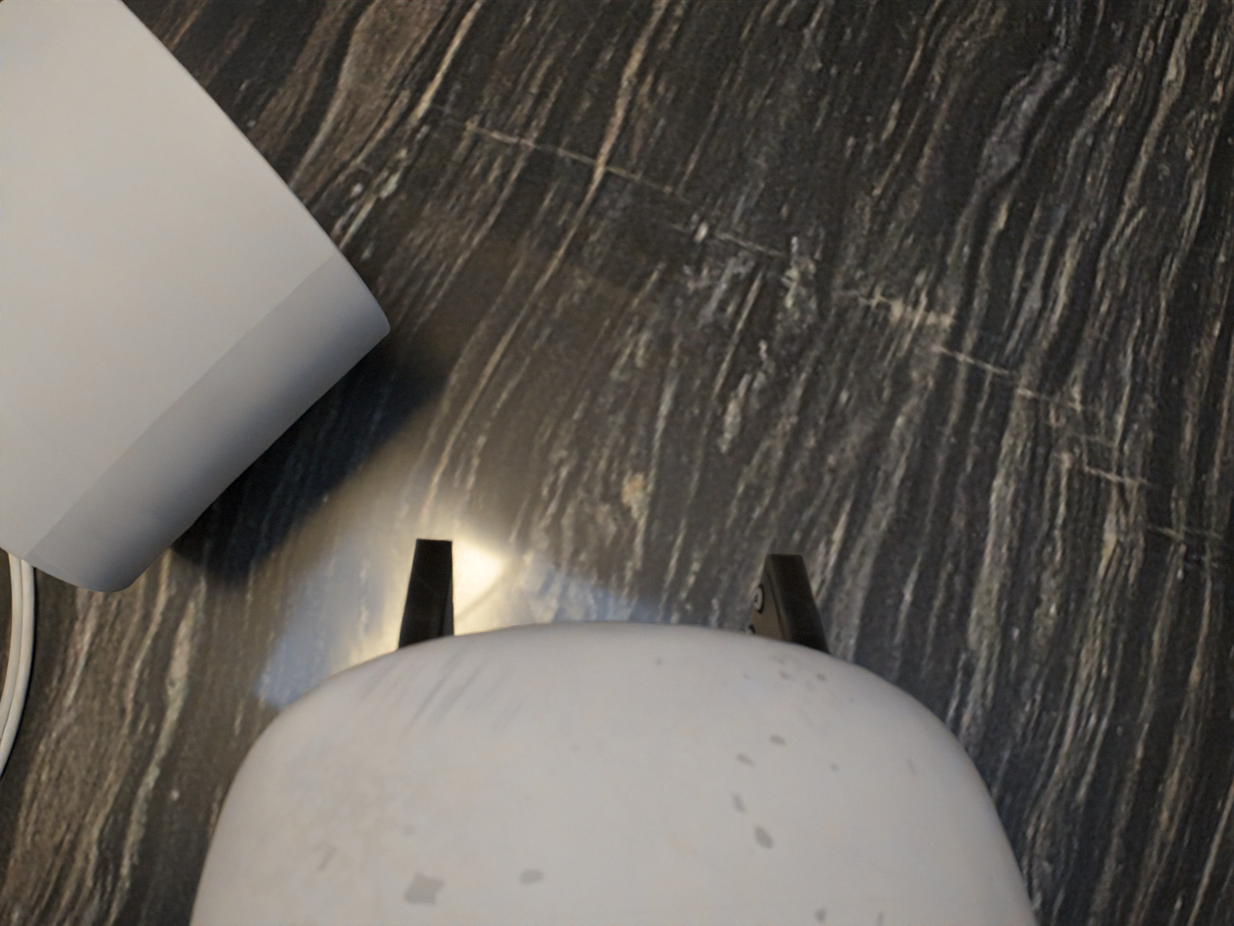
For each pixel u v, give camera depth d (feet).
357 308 0.705
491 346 0.967
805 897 0.192
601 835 0.199
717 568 0.937
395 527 0.930
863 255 1.004
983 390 0.983
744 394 0.970
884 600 0.939
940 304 0.998
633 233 0.996
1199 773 0.918
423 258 0.981
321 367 0.726
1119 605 0.948
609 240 0.994
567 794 0.208
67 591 0.901
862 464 0.963
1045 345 0.996
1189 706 0.931
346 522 0.929
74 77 0.545
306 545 0.923
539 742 0.221
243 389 0.666
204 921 0.212
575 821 0.202
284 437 0.941
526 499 0.941
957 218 1.018
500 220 0.993
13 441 0.564
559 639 0.255
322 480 0.935
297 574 0.917
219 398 0.653
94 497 0.618
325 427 0.945
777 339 0.982
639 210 1.001
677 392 0.967
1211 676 0.938
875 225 1.011
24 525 0.589
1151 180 1.044
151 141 0.559
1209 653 0.943
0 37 0.557
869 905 0.194
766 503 0.951
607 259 0.990
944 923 0.198
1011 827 0.902
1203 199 1.044
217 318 0.617
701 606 0.930
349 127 1.006
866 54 1.052
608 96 1.025
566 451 0.952
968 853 0.224
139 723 0.882
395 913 0.187
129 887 0.850
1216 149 1.060
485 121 1.013
